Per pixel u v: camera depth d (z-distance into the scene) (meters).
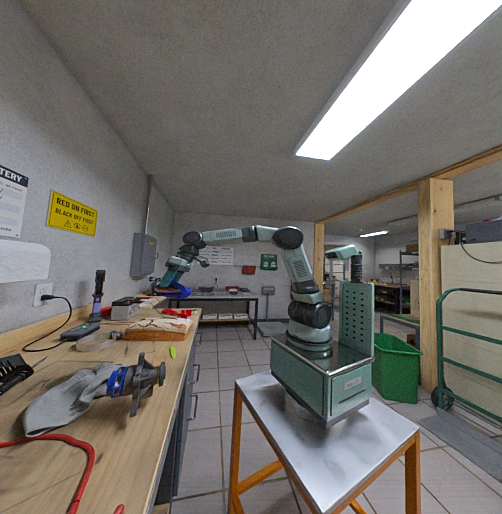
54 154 0.734
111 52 0.705
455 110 0.910
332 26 0.608
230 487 0.637
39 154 0.673
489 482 0.821
